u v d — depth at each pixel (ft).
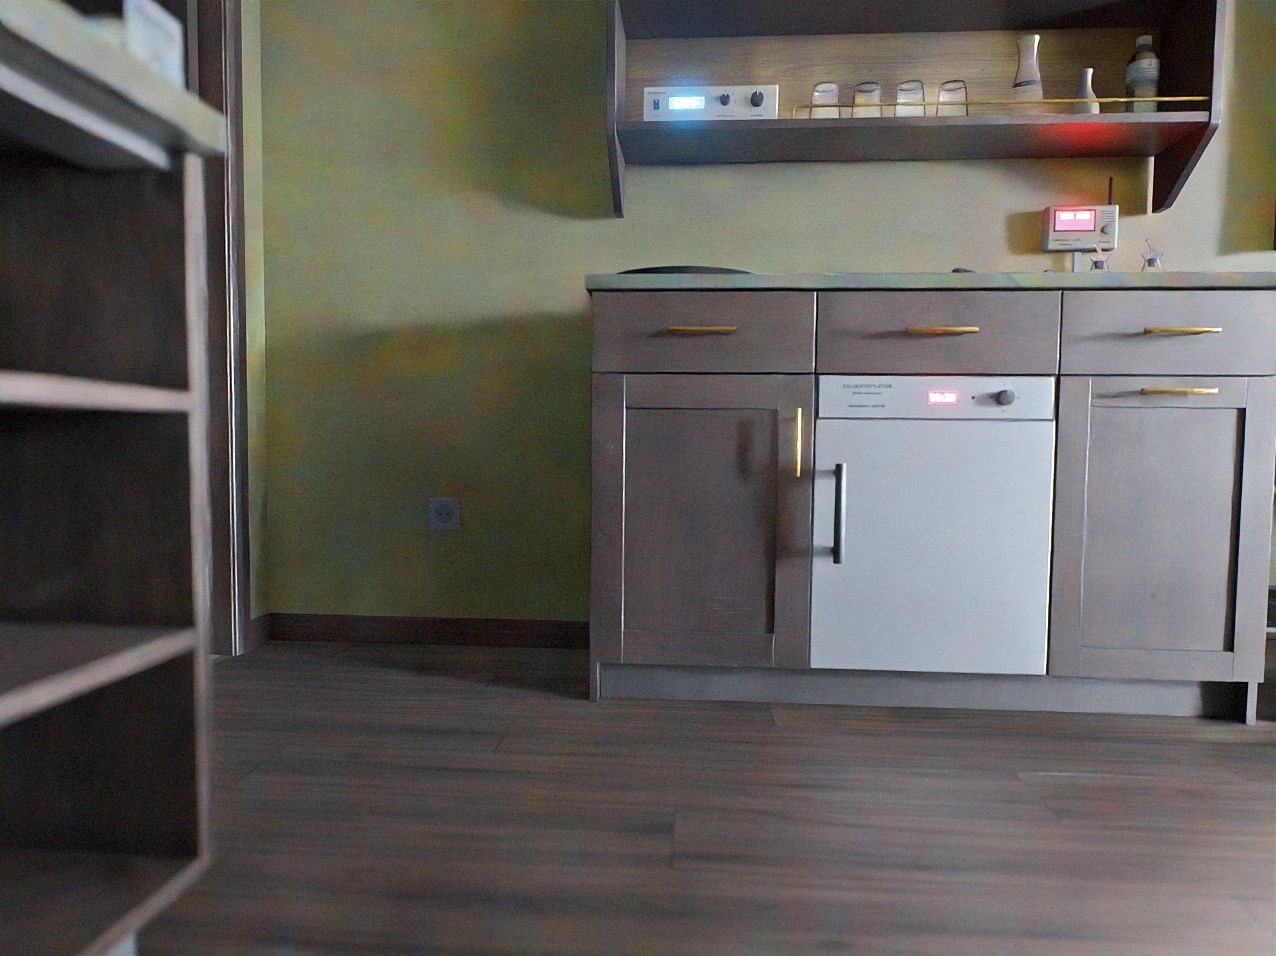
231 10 6.808
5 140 2.651
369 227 7.345
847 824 4.024
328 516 7.517
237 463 6.999
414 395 7.398
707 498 5.700
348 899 3.318
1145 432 5.469
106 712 2.854
